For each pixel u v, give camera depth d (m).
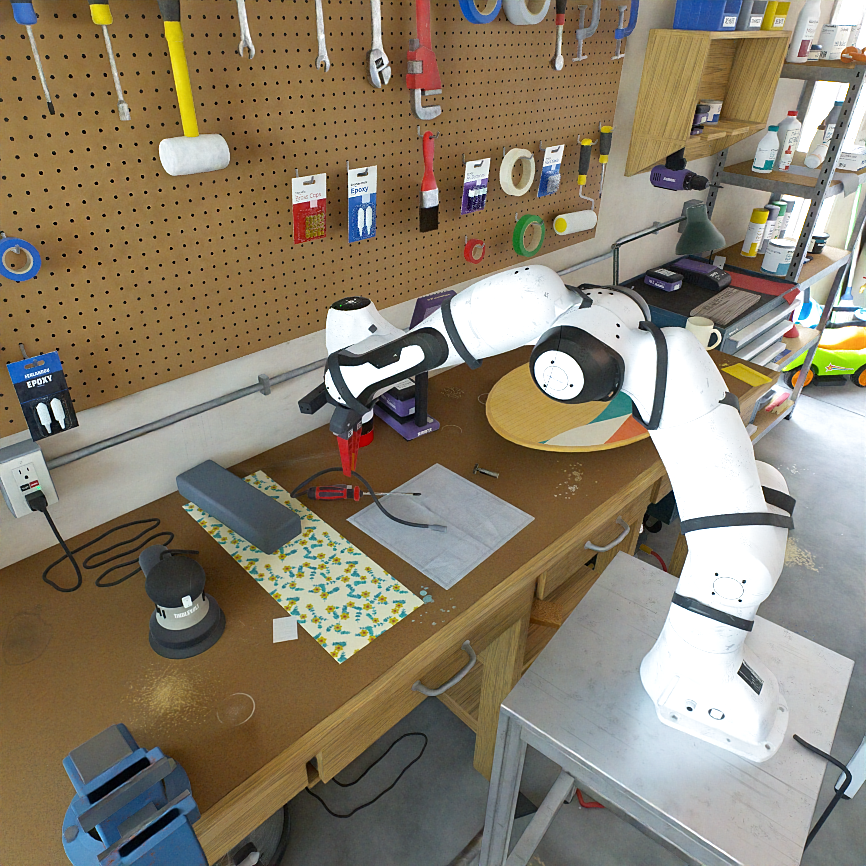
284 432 1.596
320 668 1.066
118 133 1.054
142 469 1.361
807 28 2.305
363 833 1.704
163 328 1.242
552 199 1.931
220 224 1.237
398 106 1.413
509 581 1.238
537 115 1.736
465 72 1.505
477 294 0.923
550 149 1.750
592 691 1.062
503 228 1.827
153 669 1.056
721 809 0.910
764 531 0.811
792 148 2.687
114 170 1.071
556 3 1.572
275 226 1.321
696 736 0.999
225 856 1.410
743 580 0.792
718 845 0.871
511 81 1.619
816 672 1.104
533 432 1.558
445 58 1.449
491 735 1.718
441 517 1.383
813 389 3.780
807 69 2.280
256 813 1.006
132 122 1.061
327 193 1.376
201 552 1.281
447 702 1.910
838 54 2.596
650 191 2.361
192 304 1.263
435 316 0.962
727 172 2.589
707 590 0.829
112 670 1.053
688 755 0.975
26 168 0.985
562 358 0.806
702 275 2.431
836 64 2.345
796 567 2.563
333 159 1.353
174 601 1.021
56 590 1.190
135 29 1.012
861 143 3.835
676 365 0.797
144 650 1.087
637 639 1.152
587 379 0.806
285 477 1.488
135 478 1.358
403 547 1.305
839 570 2.555
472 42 1.484
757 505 0.818
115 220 1.104
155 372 1.267
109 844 0.794
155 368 1.263
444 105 1.501
